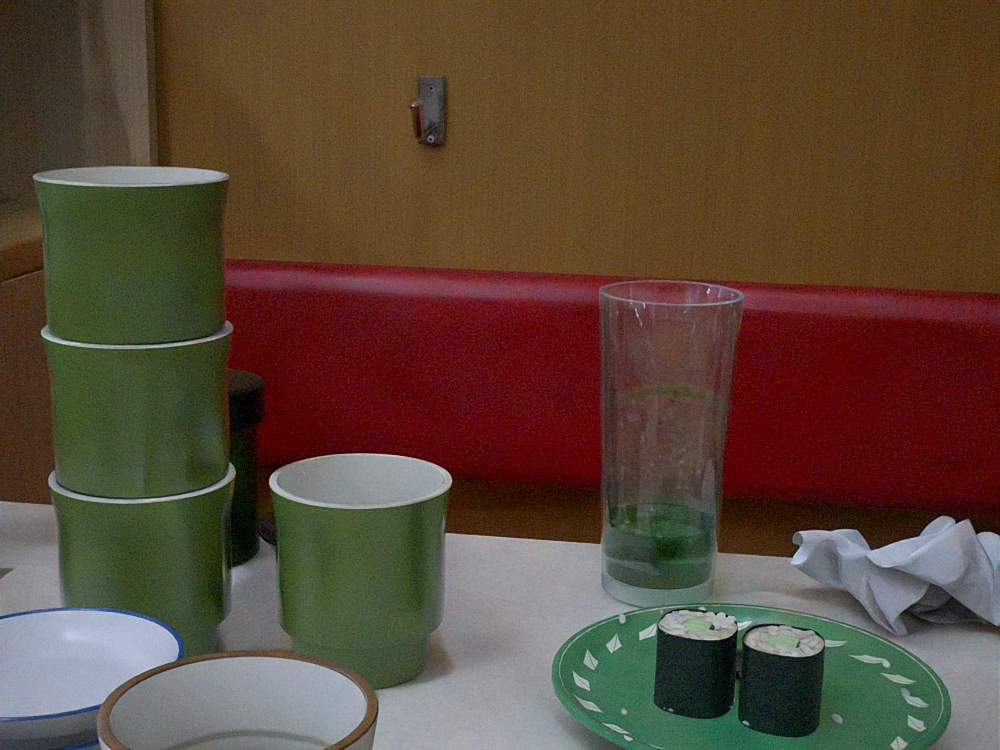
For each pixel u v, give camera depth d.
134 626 0.515
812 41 1.142
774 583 0.713
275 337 1.204
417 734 0.551
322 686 0.419
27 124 1.223
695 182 1.179
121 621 0.518
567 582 0.709
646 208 1.190
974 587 0.654
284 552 0.582
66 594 0.583
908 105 1.142
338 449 1.218
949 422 1.136
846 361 1.136
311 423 1.215
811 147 1.160
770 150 1.165
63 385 0.561
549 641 0.639
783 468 1.163
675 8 1.152
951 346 1.121
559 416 1.182
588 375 1.171
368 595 0.570
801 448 1.157
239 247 1.250
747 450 1.164
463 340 1.180
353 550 0.565
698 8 1.149
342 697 0.414
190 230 0.550
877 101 1.144
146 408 0.555
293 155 1.225
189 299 0.555
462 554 0.744
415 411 1.199
